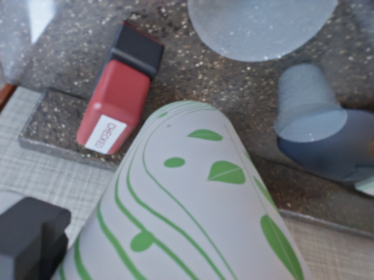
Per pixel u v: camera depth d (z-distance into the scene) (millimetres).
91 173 235
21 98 243
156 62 172
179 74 209
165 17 169
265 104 227
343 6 152
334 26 162
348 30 163
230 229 52
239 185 69
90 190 227
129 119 147
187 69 204
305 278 52
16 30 190
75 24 181
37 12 176
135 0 162
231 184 68
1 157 212
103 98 142
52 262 57
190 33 177
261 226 57
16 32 191
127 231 52
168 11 165
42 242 52
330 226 300
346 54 178
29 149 218
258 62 191
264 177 288
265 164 299
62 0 167
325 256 294
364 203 335
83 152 221
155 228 51
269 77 202
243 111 238
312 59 184
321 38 170
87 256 51
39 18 180
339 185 332
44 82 234
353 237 325
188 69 203
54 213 54
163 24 173
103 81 149
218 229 51
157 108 247
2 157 212
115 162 228
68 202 215
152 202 59
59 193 216
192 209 55
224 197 61
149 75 172
